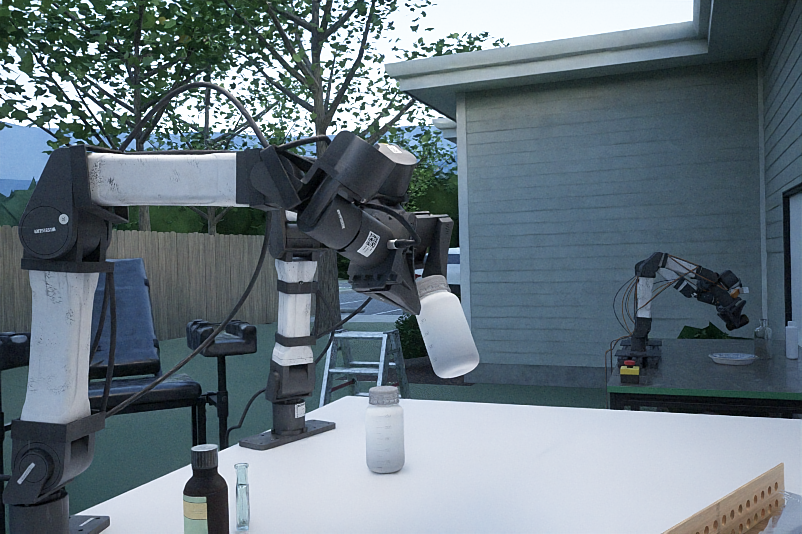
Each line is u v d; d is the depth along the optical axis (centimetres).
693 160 618.9
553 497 97.3
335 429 140.0
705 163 615.8
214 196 77.1
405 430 137.7
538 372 674.5
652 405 260.9
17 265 886.0
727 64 607.4
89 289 81.8
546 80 658.1
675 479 103.7
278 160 74.1
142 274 348.4
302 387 131.5
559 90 661.9
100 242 83.0
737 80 604.5
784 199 382.2
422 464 114.6
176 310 1161.2
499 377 689.0
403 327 791.9
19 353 241.3
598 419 142.7
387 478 107.7
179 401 283.9
